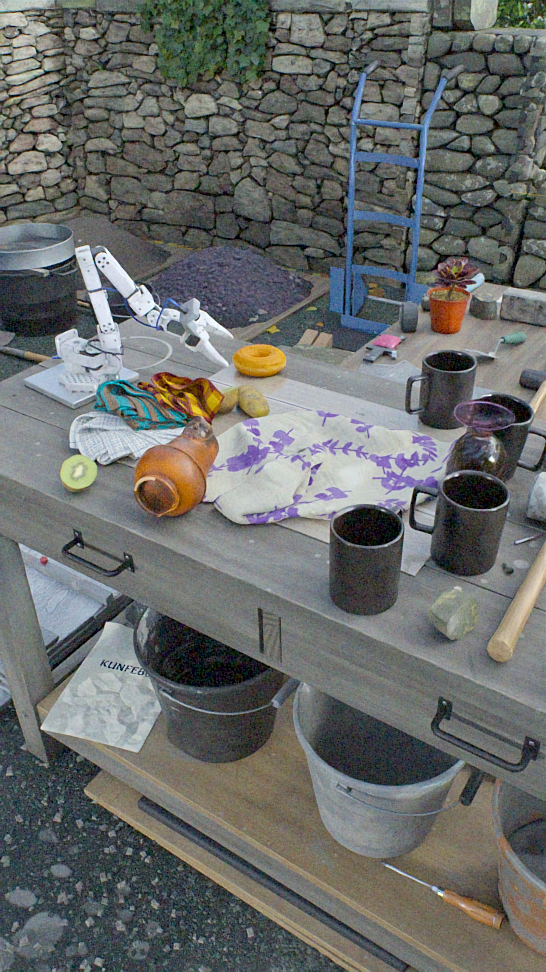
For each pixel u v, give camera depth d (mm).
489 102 3696
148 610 1598
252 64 4283
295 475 1132
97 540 1262
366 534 1009
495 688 881
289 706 1723
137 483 1098
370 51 3954
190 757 1619
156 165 4941
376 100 4018
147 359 1601
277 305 4077
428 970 1338
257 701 1499
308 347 3537
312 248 4560
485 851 1440
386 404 1426
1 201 5094
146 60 4654
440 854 1437
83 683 1785
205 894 1587
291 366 1562
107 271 1350
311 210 4514
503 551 1078
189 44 4392
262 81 4317
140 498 1116
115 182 5209
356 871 1413
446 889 1362
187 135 4720
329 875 1408
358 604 968
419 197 3384
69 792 1785
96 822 1722
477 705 906
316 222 4495
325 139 4240
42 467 1274
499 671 901
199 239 4966
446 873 1407
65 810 1747
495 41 3590
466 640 942
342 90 4089
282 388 1480
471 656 921
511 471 1207
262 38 4154
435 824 1486
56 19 4958
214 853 1577
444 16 3682
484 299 2137
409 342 2036
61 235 3976
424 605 993
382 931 1362
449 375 1284
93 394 1452
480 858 1429
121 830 1705
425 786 1249
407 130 3961
